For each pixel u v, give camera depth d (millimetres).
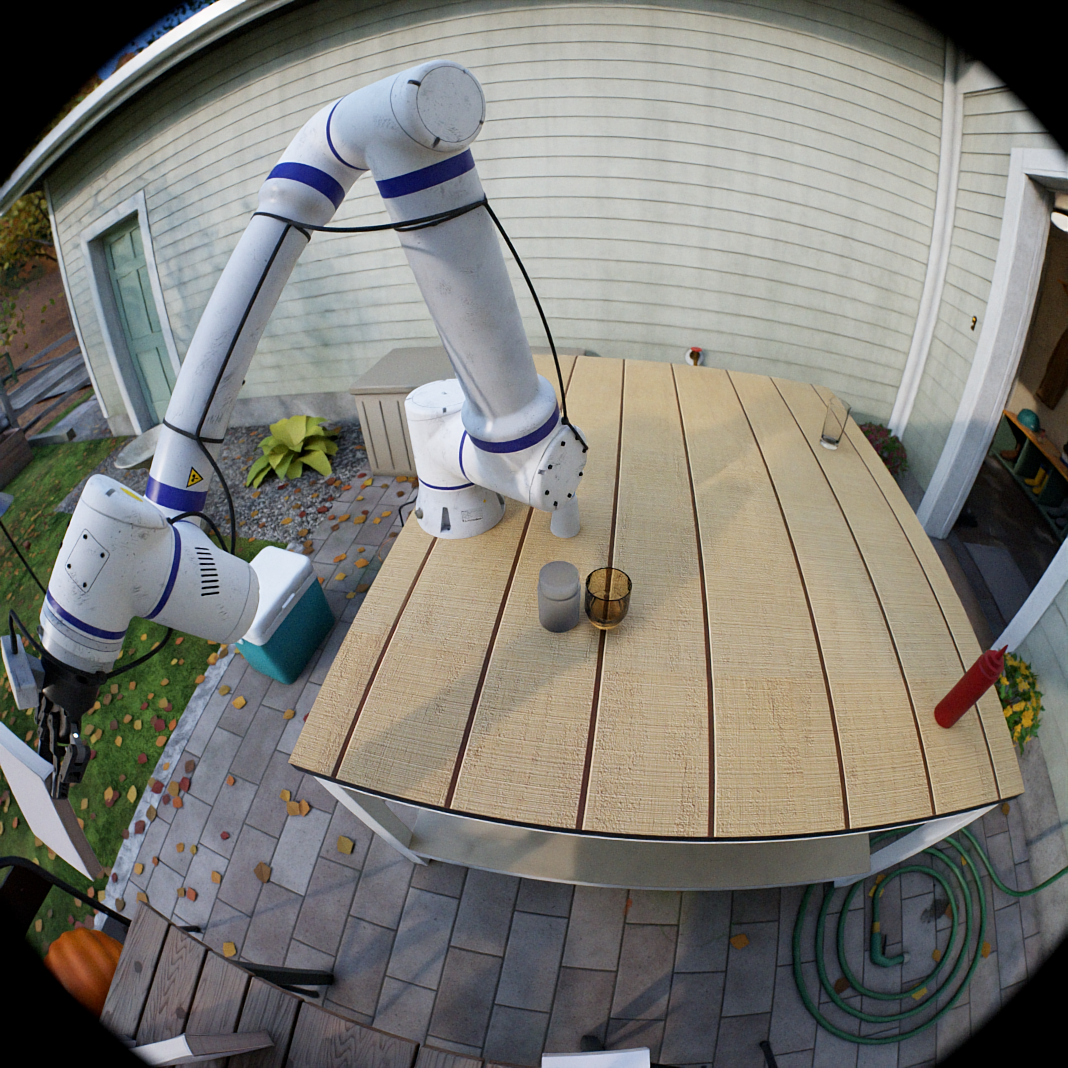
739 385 1627
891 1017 593
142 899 866
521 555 982
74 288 2398
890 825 525
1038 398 2396
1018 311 1214
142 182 1840
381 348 2711
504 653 806
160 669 1605
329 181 422
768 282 2086
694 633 825
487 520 1027
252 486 2606
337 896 1049
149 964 341
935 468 2007
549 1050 728
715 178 1779
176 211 2051
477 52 1451
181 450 440
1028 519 2257
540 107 1662
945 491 1937
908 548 967
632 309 2350
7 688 1349
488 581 931
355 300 2508
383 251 2291
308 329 2660
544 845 1010
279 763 1364
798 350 2291
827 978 765
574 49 1405
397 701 734
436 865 1155
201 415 444
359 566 2066
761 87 1363
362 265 2353
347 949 926
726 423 1398
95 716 1372
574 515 992
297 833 1186
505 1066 336
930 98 1045
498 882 1122
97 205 1892
